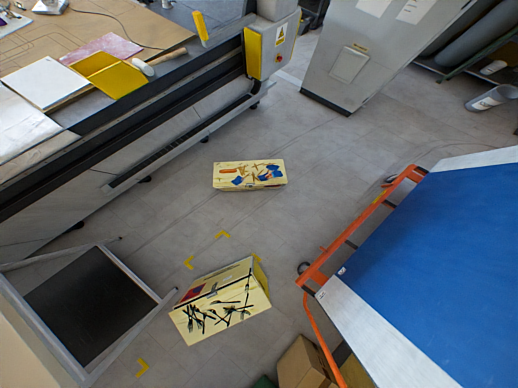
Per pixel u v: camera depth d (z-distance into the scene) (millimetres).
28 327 594
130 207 1398
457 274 623
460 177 1000
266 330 1145
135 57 775
